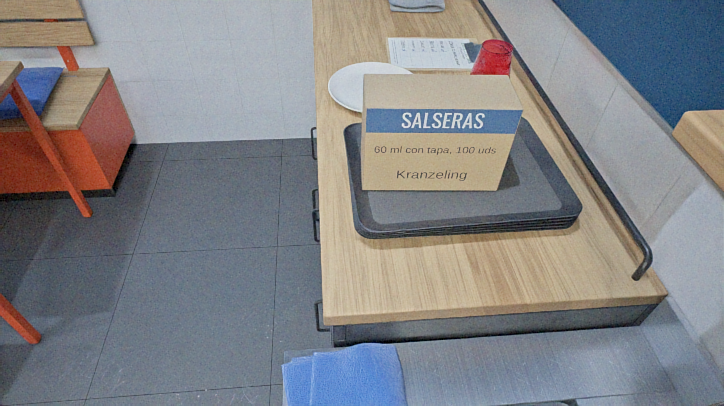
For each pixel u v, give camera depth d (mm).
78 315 1712
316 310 1110
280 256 1928
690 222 617
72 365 1578
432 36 1201
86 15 1935
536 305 645
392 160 691
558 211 715
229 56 2122
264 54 2131
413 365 654
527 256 696
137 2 1916
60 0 1833
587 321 694
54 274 1837
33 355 1599
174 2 1929
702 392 592
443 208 716
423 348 672
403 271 671
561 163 852
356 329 649
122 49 2054
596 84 811
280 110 2357
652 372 655
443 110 629
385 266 676
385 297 639
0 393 1506
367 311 623
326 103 971
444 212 710
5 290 1780
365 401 588
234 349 1633
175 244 1959
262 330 1687
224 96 2270
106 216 2061
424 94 648
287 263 1903
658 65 661
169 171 2281
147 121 2334
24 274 1834
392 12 1299
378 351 628
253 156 2377
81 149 1903
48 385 1528
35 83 1861
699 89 592
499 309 644
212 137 2441
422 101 635
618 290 657
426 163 697
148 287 1805
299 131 2463
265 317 1725
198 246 1954
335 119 932
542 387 636
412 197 731
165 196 2158
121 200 2133
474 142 670
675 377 637
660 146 665
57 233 1985
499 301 639
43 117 1823
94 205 2107
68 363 1582
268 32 2057
